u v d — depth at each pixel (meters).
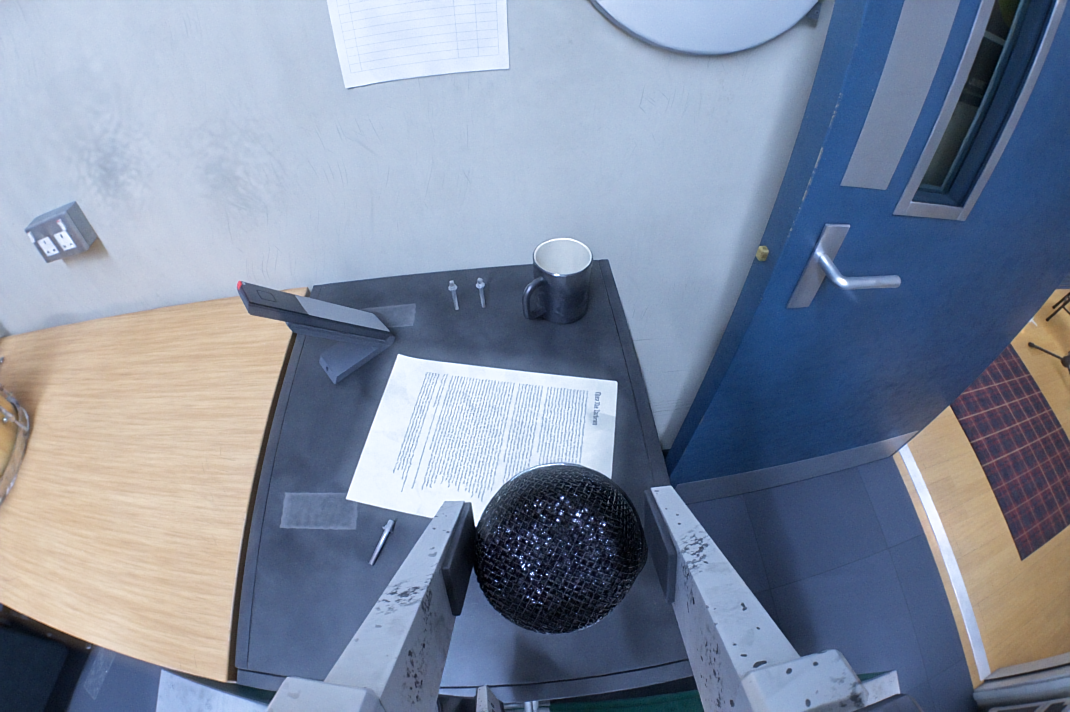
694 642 0.077
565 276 0.566
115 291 0.641
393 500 0.470
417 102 0.515
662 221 0.710
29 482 0.414
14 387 0.529
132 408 0.526
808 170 0.466
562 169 0.620
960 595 1.034
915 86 0.362
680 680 1.005
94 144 0.427
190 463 0.479
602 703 0.826
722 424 0.923
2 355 0.582
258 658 0.340
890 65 0.346
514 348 0.613
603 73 0.514
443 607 0.091
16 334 0.650
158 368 0.579
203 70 0.411
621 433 0.530
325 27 0.416
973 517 1.214
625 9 0.433
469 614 0.394
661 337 0.944
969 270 0.620
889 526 1.245
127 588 0.356
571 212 0.680
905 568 1.140
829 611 1.089
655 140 0.595
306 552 0.423
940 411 1.154
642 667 0.360
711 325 0.932
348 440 0.517
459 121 0.545
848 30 0.337
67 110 0.370
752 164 0.634
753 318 0.655
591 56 0.495
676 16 0.440
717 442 0.994
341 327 0.531
